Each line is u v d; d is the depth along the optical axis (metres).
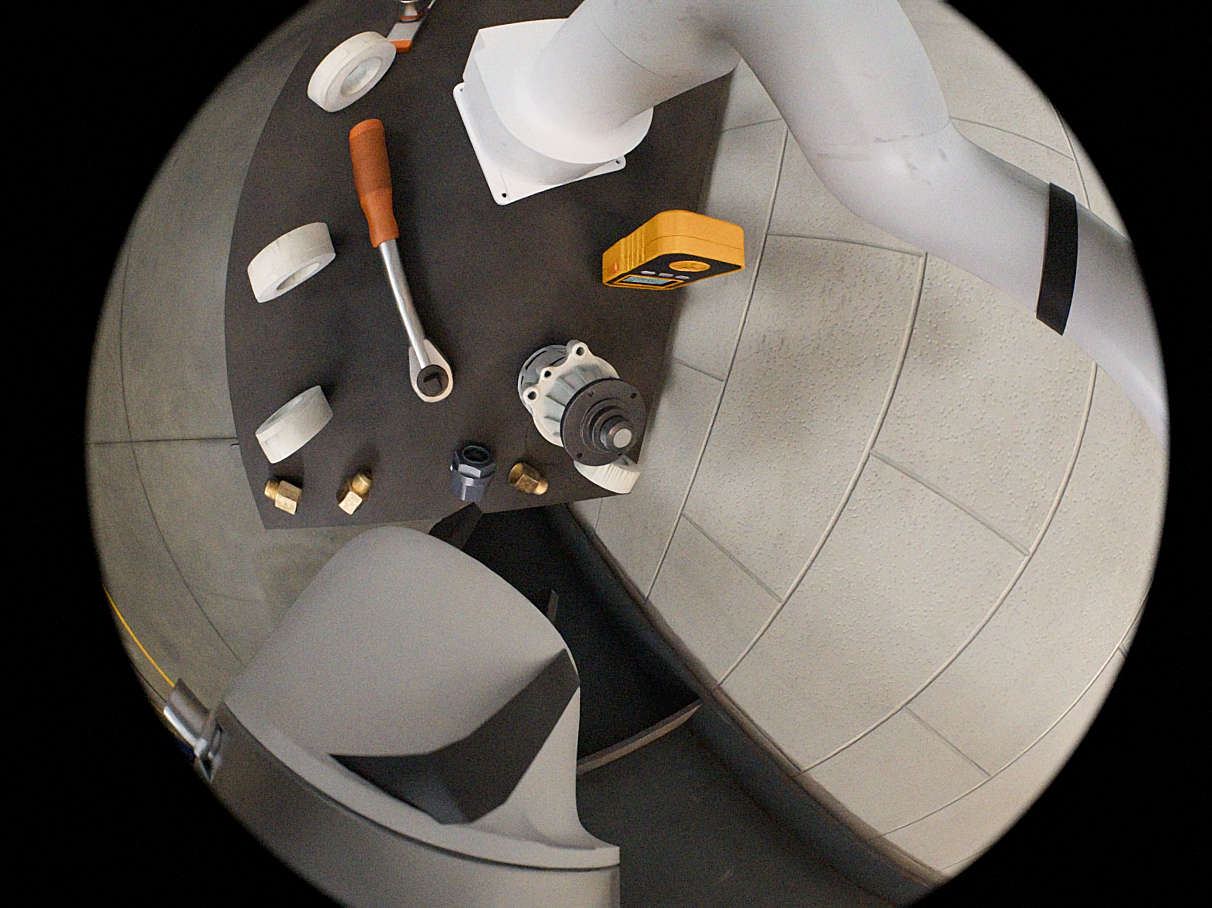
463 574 0.056
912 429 0.230
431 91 0.130
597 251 0.283
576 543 0.692
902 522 0.236
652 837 0.219
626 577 0.613
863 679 0.240
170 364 0.331
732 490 0.412
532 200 0.230
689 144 0.266
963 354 0.181
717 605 0.427
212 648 0.585
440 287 0.227
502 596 0.060
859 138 0.063
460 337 0.255
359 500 0.234
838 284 0.280
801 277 0.315
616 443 0.223
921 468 0.223
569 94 0.112
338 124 0.102
